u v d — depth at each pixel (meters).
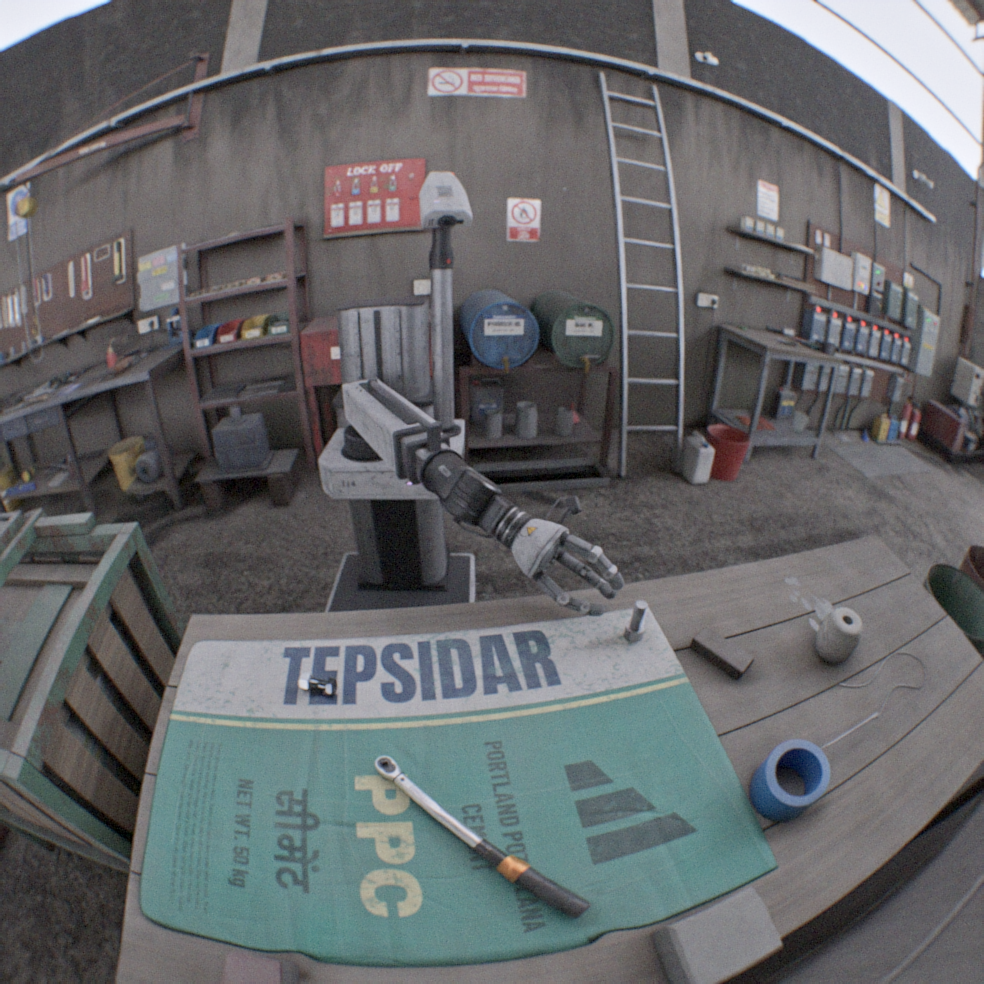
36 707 0.353
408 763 0.504
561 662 0.651
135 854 0.295
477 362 2.450
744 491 2.693
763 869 0.335
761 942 0.218
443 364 1.138
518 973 0.266
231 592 1.857
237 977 0.181
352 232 2.382
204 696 0.546
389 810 0.445
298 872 0.352
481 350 2.412
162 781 0.407
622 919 0.318
